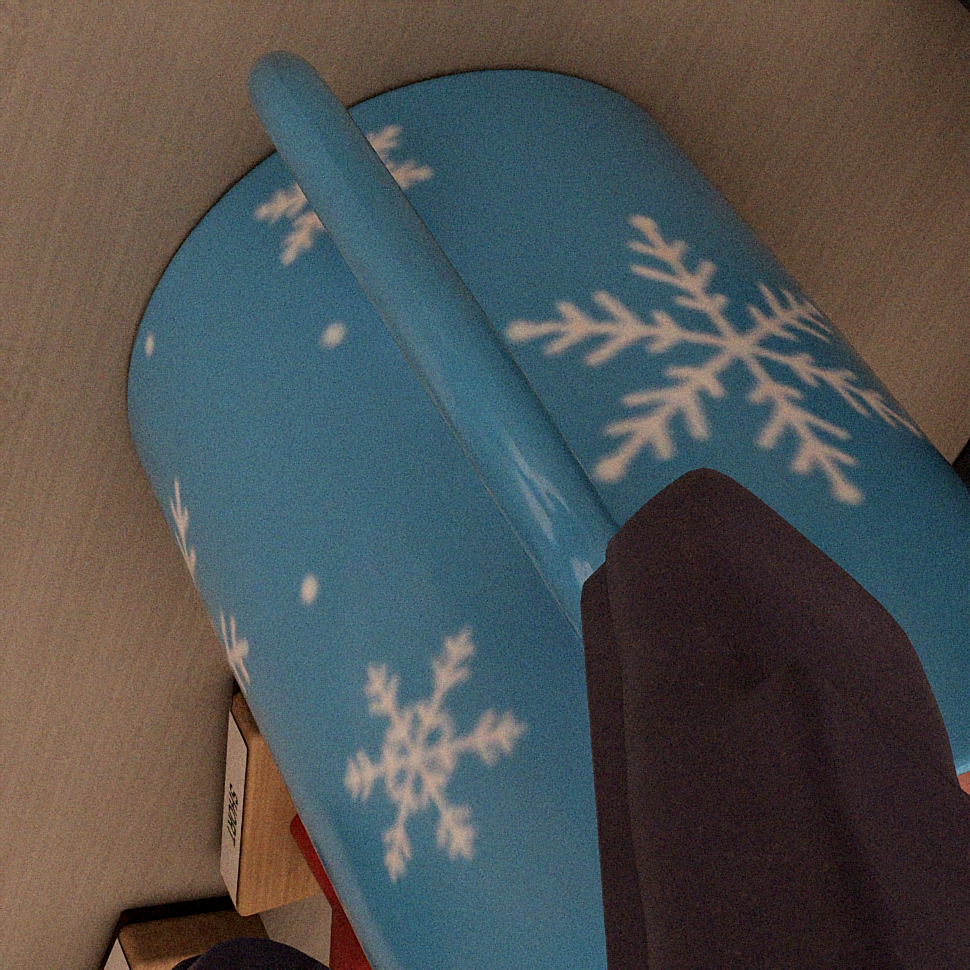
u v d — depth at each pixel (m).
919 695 0.110
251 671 0.217
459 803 0.179
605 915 0.084
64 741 0.304
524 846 0.172
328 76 0.226
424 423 0.198
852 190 0.289
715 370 0.196
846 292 0.309
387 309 0.151
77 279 0.232
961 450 0.367
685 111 0.259
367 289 0.155
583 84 0.241
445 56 0.232
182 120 0.220
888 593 0.176
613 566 0.111
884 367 0.331
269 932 0.388
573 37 0.239
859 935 0.065
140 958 0.344
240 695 0.306
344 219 0.157
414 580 0.190
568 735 0.173
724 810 0.080
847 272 0.304
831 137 0.277
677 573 0.103
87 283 0.233
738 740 0.083
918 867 0.075
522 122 0.226
